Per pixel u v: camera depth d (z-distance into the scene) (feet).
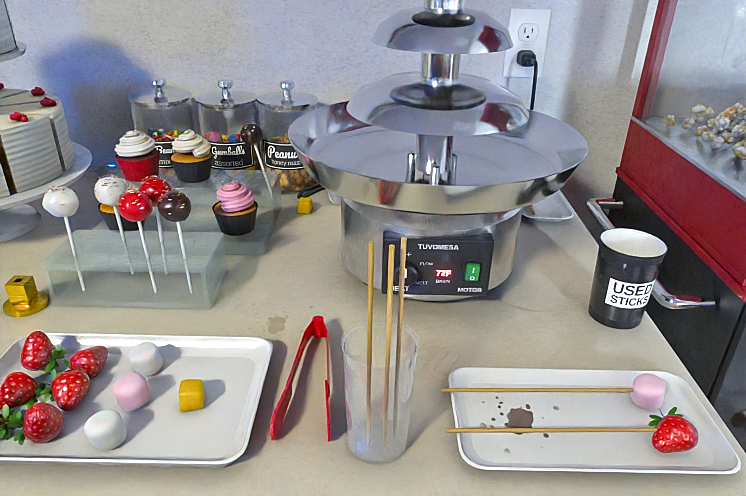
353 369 1.977
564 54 3.331
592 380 1.928
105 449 1.617
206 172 2.858
